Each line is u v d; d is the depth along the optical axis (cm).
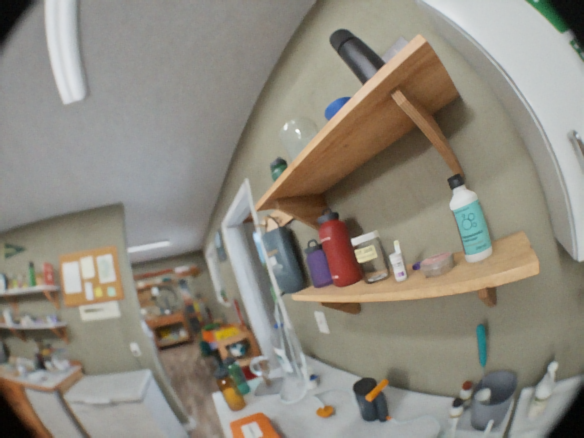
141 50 45.3
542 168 12.1
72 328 80.9
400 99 23.3
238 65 76.5
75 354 71.3
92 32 21.8
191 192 190.9
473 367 25.7
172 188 168.1
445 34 19.1
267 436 33.2
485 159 25.4
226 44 62.2
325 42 52.7
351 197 60.1
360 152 45.1
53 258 89.3
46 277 71.2
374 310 57.1
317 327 87.4
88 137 67.5
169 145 113.4
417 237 42.9
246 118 118.5
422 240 41.8
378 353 55.9
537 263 9.8
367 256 42.3
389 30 32.8
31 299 56.7
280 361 82.1
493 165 24.1
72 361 64.7
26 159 37.8
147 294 412.1
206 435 91.0
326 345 83.0
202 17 44.4
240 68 78.8
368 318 59.6
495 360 20.6
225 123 116.1
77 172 82.8
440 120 32.1
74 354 70.5
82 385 47.4
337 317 73.8
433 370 36.6
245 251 212.9
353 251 52.1
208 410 133.5
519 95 9.6
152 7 29.4
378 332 55.9
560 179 7.1
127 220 188.0
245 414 52.1
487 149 24.5
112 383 66.6
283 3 48.0
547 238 14.1
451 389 29.4
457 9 9.6
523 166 18.0
